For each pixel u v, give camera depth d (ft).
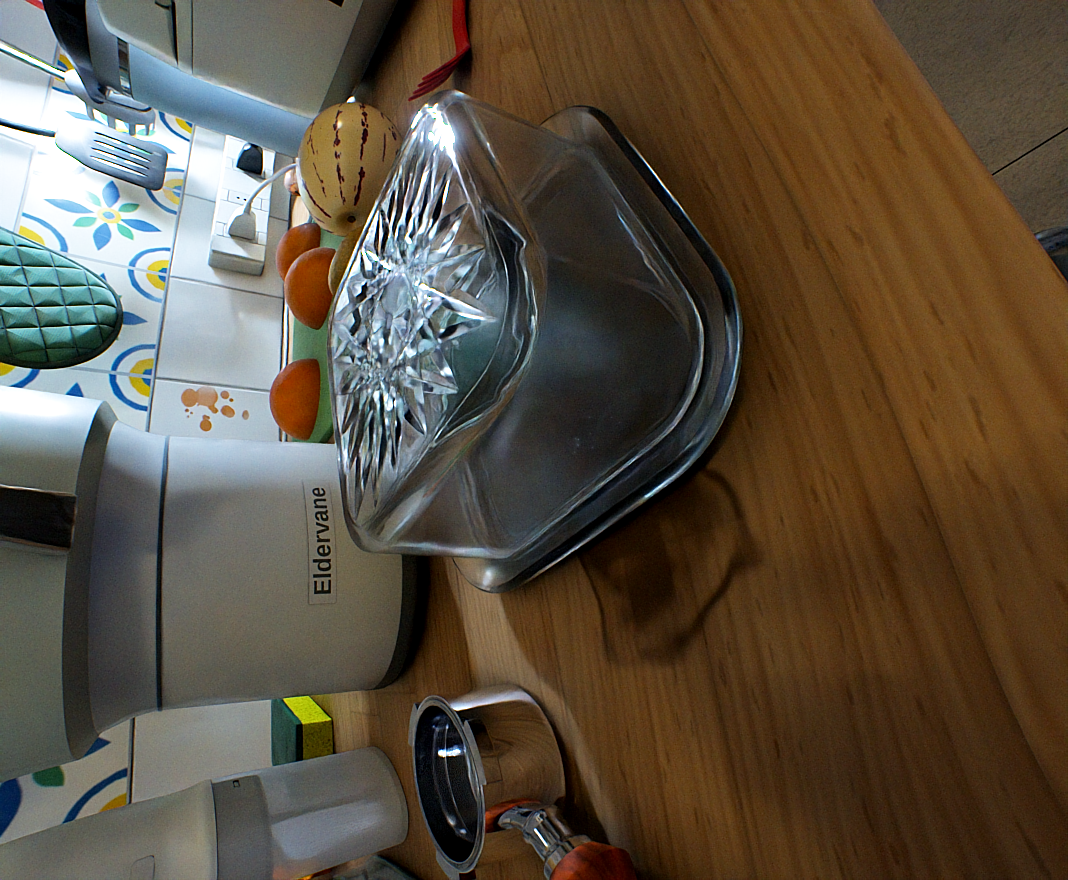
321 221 0.954
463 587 0.755
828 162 0.354
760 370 0.401
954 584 0.282
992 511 0.269
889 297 0.320
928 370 0.300
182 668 0.630
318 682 0.774
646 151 0.508
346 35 1.170
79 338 1.444
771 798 0.362
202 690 0.670
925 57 2.497
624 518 0.513
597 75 0.577
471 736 0.504
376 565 0.772
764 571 0.388
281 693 0.762
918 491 0.302
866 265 0.332
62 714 0.521
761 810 0.367
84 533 0.538
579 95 0.603
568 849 0.455
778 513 0.382
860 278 0.336
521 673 0.631
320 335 1.454
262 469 0.749
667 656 0.457
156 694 0.635
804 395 0.370
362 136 0.893
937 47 2.459
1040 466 0.253
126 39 1.165
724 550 0.419
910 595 0.301
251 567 0.668
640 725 0.475
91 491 0.562
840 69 0.347
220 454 0.739
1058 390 0.249
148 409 1.696
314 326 1.454
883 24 0.329
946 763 0.277
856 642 0.326
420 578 0.822
